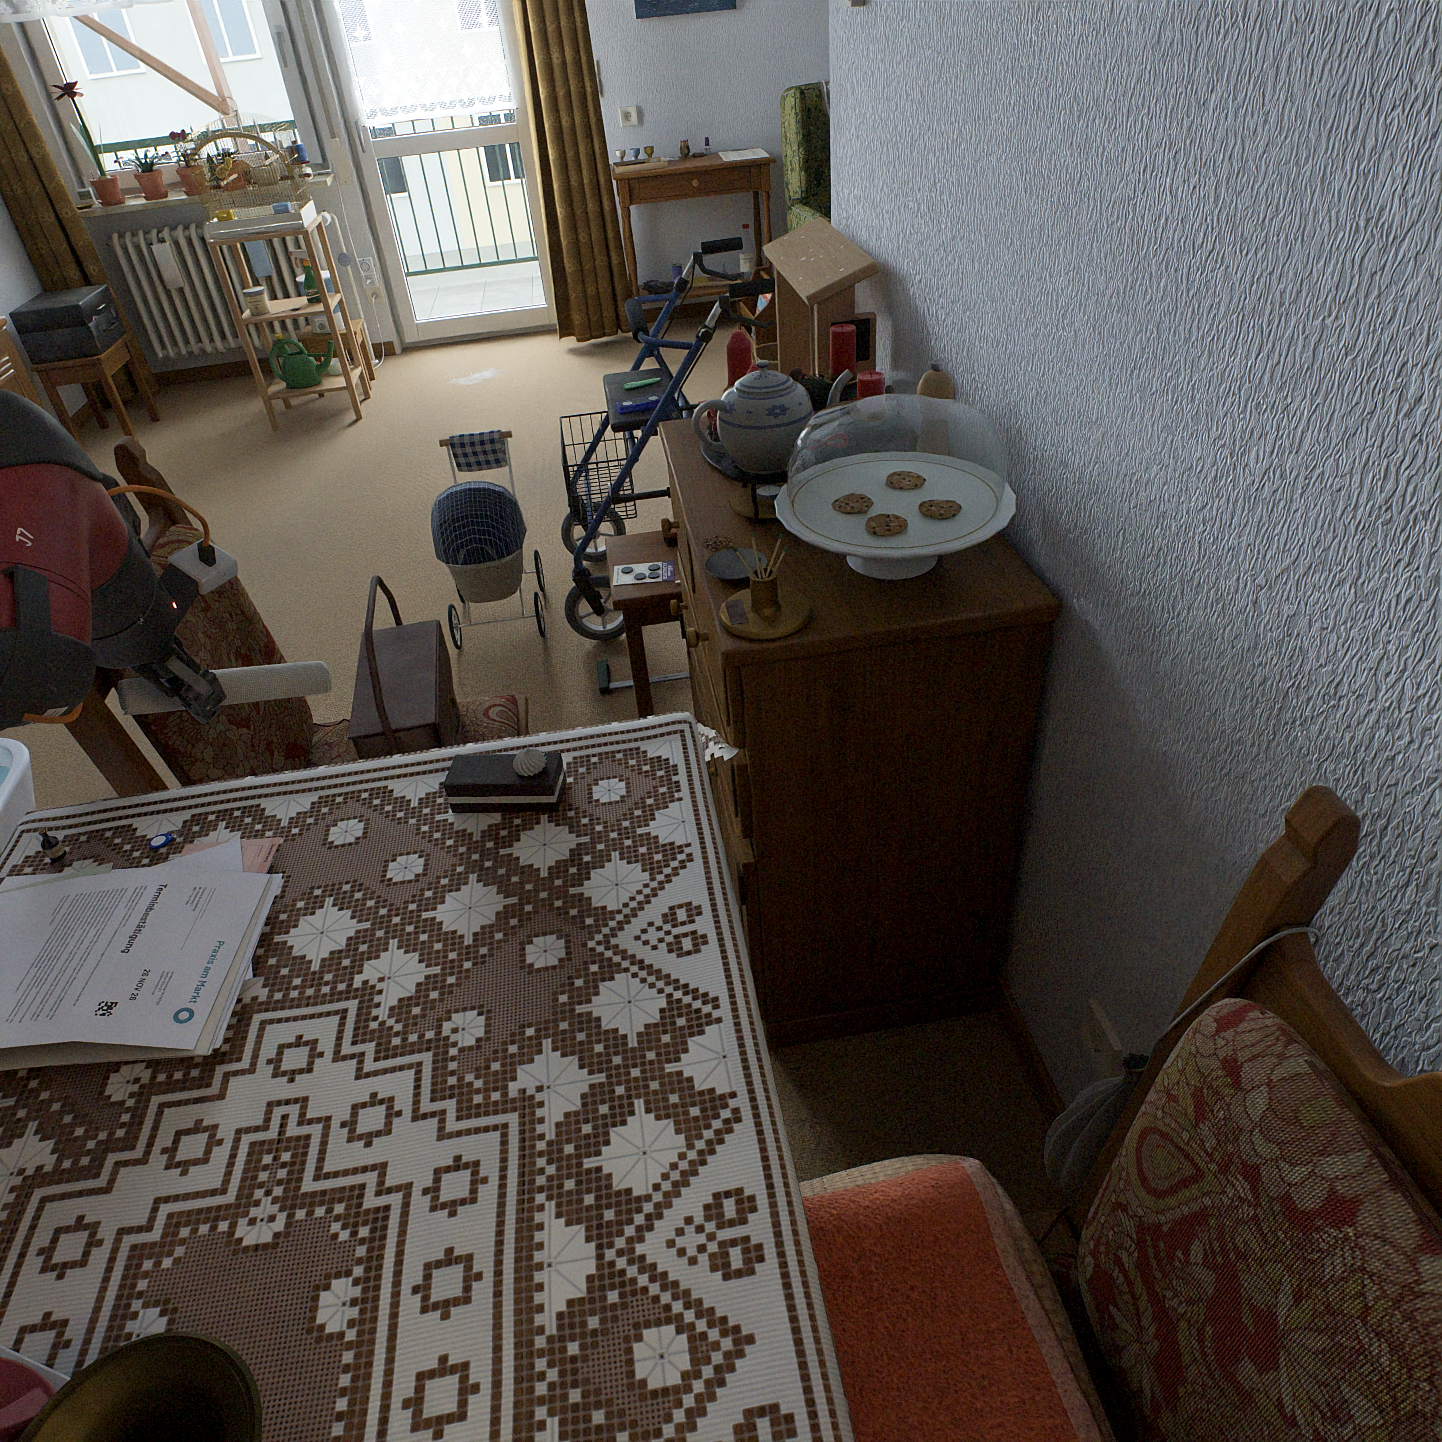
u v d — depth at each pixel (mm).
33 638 496
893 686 1270
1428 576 663
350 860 1042
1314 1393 573
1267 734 868
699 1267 687
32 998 883
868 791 1373
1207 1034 680
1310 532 774
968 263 1378
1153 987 1154
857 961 1591
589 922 948
